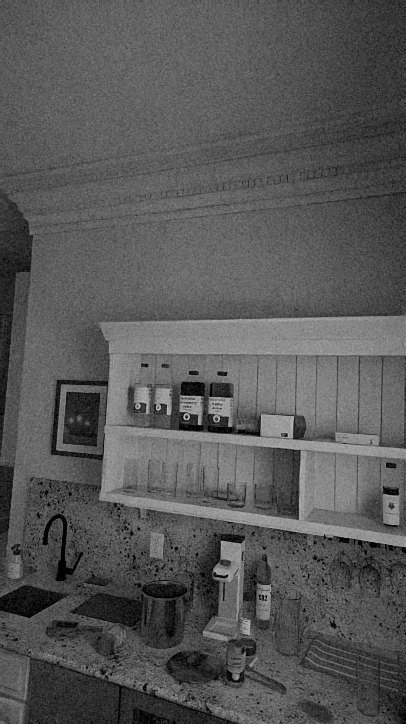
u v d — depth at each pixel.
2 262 4.012
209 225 2.313
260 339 1.866
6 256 3.964
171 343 2.026
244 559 2.070
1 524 4.174
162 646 1.740
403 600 1.825
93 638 1.796
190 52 1.562
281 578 2.003
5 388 4.182
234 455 2.145
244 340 1.901
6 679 1.785
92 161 2.286
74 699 1.668
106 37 1.519
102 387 2.443
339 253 2.060
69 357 2.559
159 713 1.547
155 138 2.074
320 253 2.092
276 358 2.113
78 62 1.637
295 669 1.656
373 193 2.016
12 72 1.710
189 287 2.322
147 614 1.762
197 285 2.307
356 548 1.903
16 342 2.970
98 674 1.592
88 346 2.518
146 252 2.436
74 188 2.522
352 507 1.935
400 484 1.876
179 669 1.589
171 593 1.915
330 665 1.684
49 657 1.673
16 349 2.965
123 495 2.046
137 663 1.644
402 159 1.944
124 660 1.659
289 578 1.991
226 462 2.156
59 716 1.684
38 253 2.709
